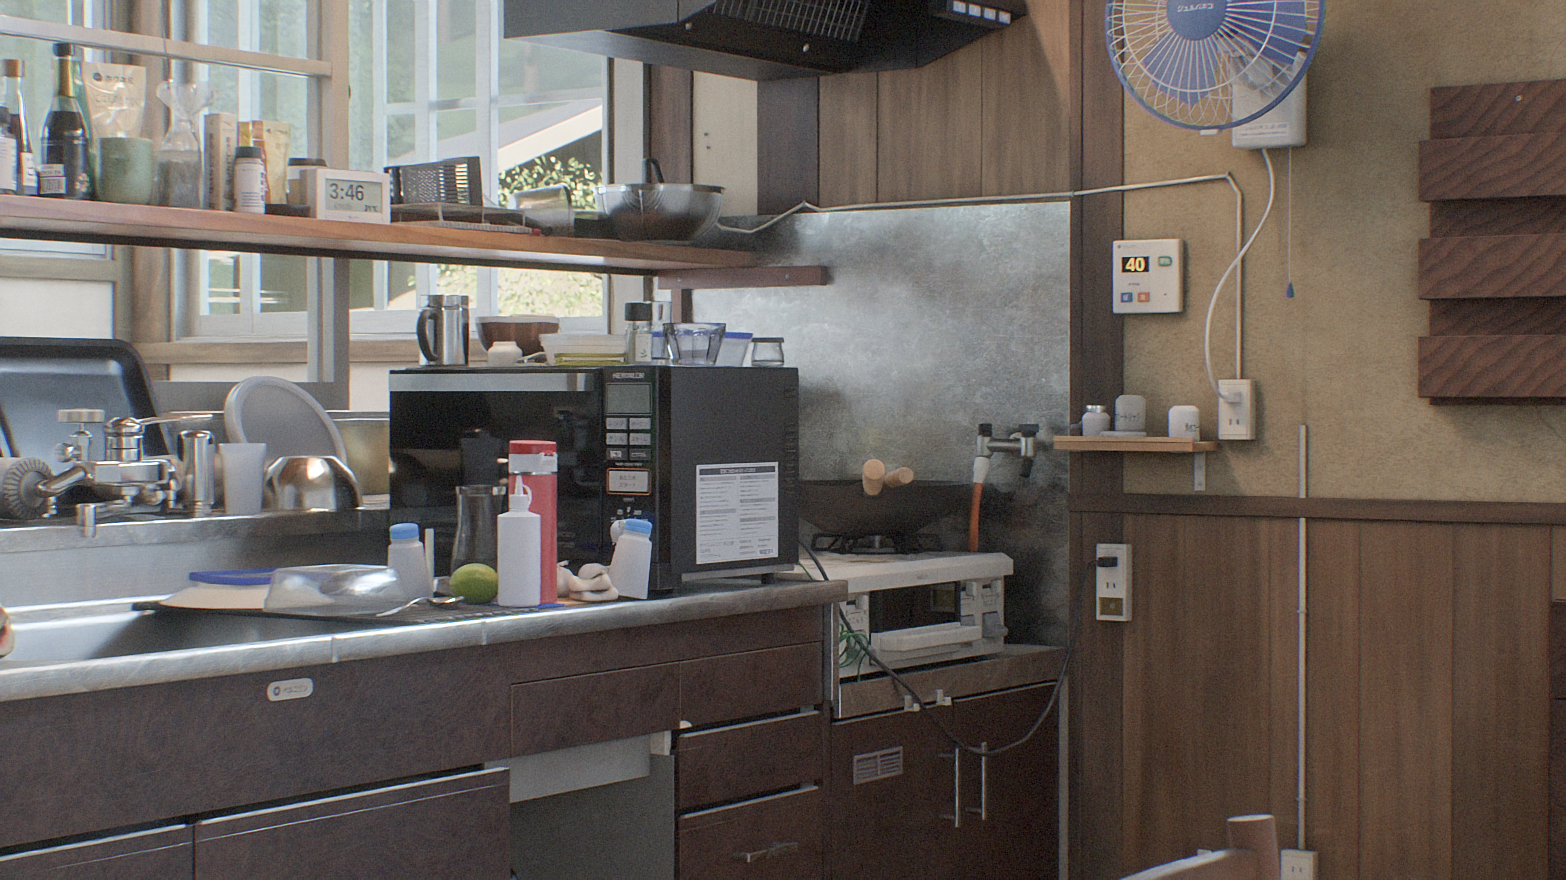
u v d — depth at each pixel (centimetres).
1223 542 461.0
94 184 393.9
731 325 517.4
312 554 401.6
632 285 528.1
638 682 375.2
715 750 390.8
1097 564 466.2
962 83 488.2
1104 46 471.5
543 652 357.7
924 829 440.1
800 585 403.6
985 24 472.3
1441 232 437.3
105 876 295.0
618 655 371.4
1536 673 431.0
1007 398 483.9
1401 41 441.9
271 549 394.5
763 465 408.7
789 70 495.6
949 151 490.0
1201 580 463.4
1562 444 428.1
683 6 430.6
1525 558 431.7
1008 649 484.8
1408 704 443.0
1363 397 446.5
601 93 544.2
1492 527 434.6
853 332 502.0
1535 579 430.8
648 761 384.9
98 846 294.1
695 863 387.0
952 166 489.7
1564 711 381.7
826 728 415.4
